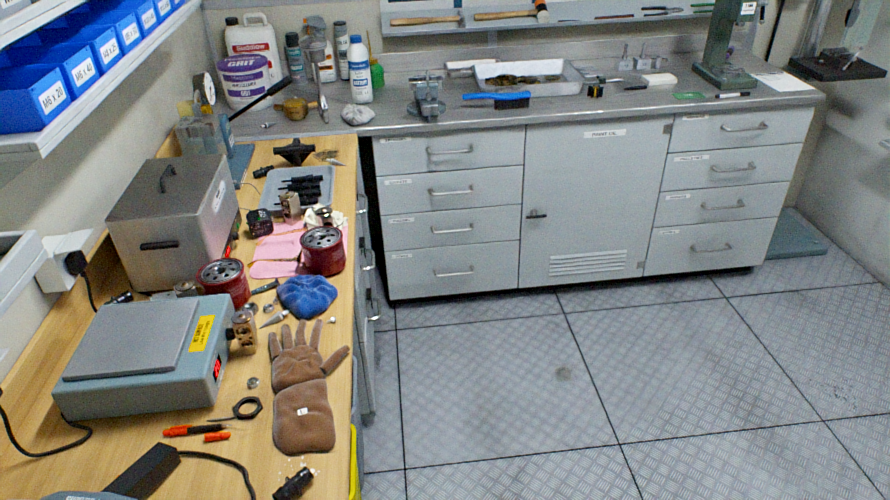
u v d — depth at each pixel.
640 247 2.589
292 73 2.491
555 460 2.008
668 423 2.118
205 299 1.205
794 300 2.644
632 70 2.532
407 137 2.174
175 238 1.284
